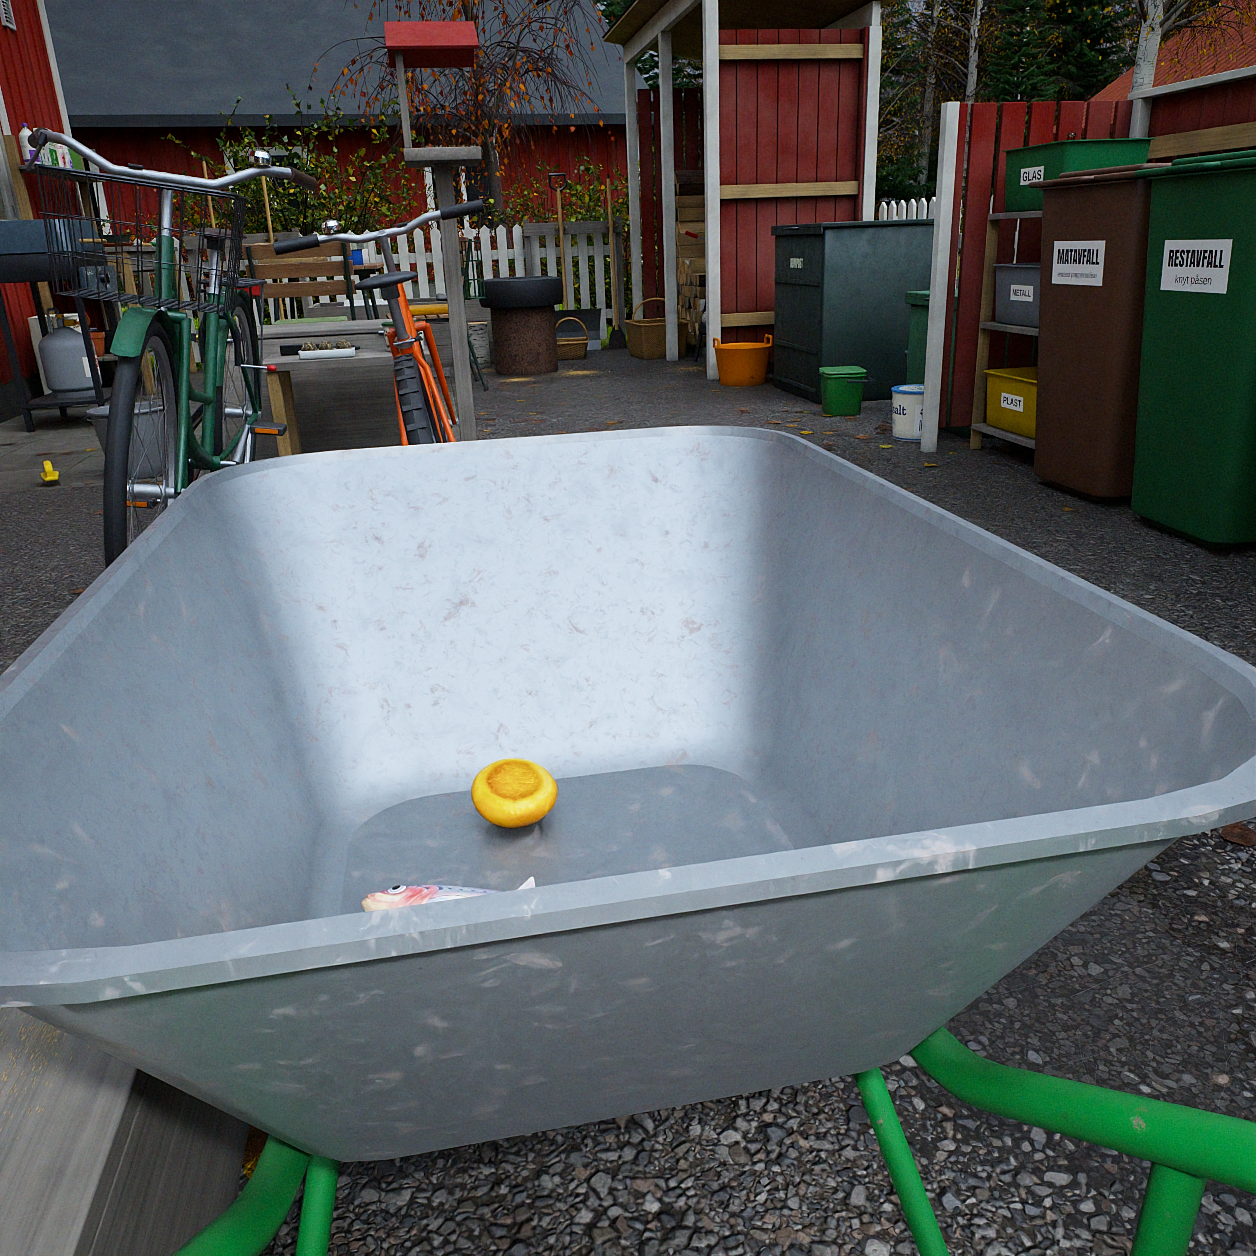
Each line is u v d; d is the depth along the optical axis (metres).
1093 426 2.990
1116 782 0.544
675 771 0.946
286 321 5.152
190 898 0.606
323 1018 0.381
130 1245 0.666
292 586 1.012
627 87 7.545
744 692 0.999
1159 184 2.564
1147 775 0.523
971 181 3.606
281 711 0.906
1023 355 3.864
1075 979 1.149
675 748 0.975
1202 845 1.385
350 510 1.086
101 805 0.562
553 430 4.649
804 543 0.994
